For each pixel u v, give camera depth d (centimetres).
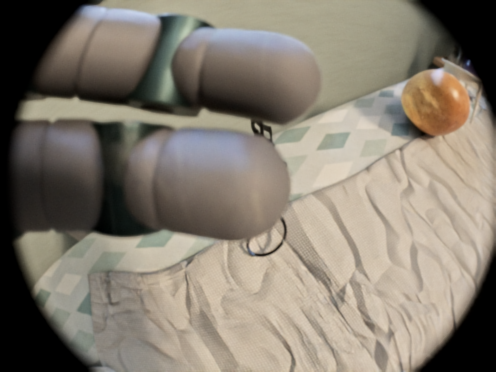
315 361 8.0
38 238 22.0
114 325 9.1
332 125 17.6
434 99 12.1
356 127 17.4
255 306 10.1
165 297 10.5
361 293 9.8
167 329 9.4
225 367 8.1
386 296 9.4
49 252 25.0
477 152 14.5
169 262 12.0
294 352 8.4
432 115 12.9
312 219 12.7
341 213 12.7
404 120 17.8
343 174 14.6
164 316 9.8
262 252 11.8
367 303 9.4
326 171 14.9
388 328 8.3
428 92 12.5
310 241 11.9
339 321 9.1
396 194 13.0
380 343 7.8
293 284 10.6
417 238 11.0
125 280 11.1
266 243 12.1
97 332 8.6
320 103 38.0
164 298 10.5
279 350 8.6
